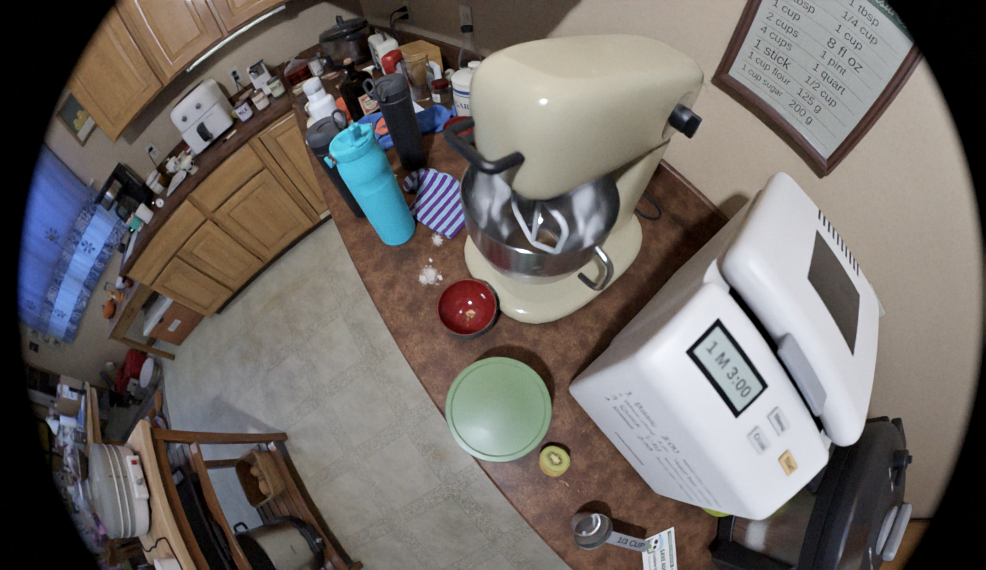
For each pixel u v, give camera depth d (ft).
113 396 2.762
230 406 3.837
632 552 0.958
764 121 0.821
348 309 4.689
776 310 0.482
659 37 0.972
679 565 0.881
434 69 2.176
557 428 1.252
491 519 3.362
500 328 1.453
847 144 0.459
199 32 1.197
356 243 1.679
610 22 1.114
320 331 4.522
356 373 4.240
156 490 0.859
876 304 0.431
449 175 1.876
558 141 0.580
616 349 1.028
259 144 3.016
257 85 2.832
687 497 0.768
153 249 2.306
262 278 4.994
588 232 1.326
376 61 2.627
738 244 0.552
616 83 0.516
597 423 1.158
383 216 1.385
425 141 2.071
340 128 1.118
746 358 0.529
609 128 0.611
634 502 1.077
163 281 2.765
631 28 1.052
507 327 1.455
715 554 0.789
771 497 0.430
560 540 1.020
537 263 0.960
